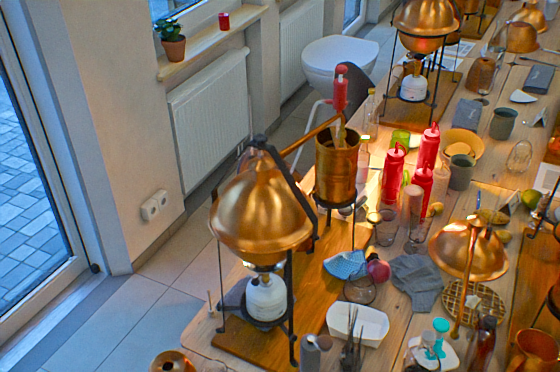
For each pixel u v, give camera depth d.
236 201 1.148
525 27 2.971
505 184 2.041
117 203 2.448
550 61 2.882
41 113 2.195
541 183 2.042
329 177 1.535
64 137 2.219
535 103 2.531
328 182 1.547
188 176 2.949
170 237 2.928
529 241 1.765
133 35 2.246
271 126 3.733
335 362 1.431
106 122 2.239
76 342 2.398
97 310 2.537
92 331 2.442
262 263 1.209
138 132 2.443
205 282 2.661
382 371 1.409
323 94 3.558
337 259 1.662
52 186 2.392
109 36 2.127
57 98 2.132
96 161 2.285
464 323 1.510
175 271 2.725
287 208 1.144
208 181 3.336
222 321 1.543
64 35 1.949
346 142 1.591
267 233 1.137
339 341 1.483
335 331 1.466
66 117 2.140
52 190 2.411
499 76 2.762
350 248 1.746
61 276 2.596
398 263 1.711
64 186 2.437
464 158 2.007
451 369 1.342
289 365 1.402
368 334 1.500
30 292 2.482
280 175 1.189
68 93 2.081
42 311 2.536
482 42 3.109
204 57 2.976
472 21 3.315
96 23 2.051
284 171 1.124
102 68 2.138
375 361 1.433
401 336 1.495
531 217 1.826
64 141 2.234
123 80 2.263
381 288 1.634
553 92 2.611
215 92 2.961
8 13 1.941
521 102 2.542
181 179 2.912
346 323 1.530
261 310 1.369
